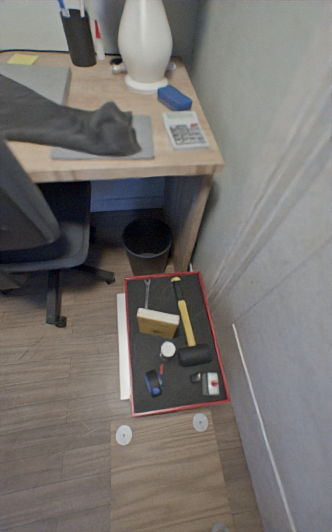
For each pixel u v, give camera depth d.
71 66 0.694
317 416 0.443
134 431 0.831
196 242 0.987
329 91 0.283
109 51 0.767
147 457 0.796
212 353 0.723
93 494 0.758
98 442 0.824
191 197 0.697
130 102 0.607
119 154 0.468
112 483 0.759
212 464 0.796
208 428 0.847
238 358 0.794
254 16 0.427
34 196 0.431
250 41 0.445
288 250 0.475
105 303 1.094
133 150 0.488
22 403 0.873
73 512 0.736
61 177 0.472
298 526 0.549
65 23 0.622
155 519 0.724
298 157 0.356
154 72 0.596
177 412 0.867
